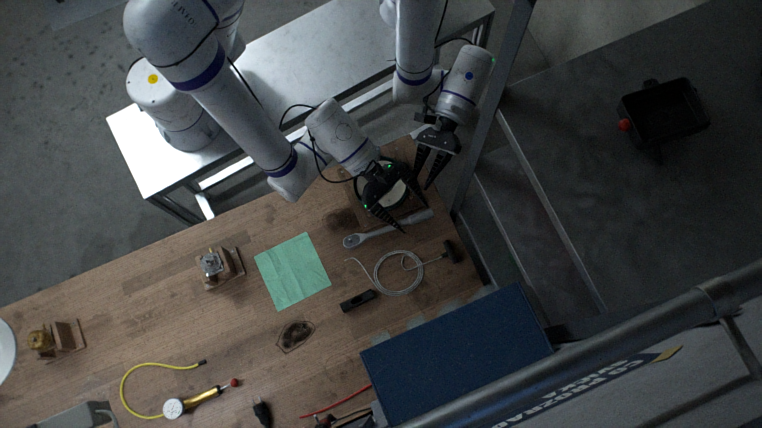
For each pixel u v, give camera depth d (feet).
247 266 5.423
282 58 6.017
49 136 9.119
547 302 3.984
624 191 3.012
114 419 2.819
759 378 1.146
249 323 5.289
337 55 5.995
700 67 3.166
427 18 4.199
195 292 5.385
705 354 1.600
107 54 9.439
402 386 3.451
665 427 1.123
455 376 3.450
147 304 5.378
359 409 5.056
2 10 9.751
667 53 3.196
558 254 4.063
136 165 5.795
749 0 3.253
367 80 5.947
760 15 3.227
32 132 9.151
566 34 8.103
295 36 6.075
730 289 1.163
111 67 9.375
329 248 5.429
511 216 4.148
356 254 5.402
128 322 5.344
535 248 4.082
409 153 5.627
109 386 5.207
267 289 5.359
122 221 8.707
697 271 2.891
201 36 3.381
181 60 3.366
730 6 3.250
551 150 3.087
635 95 3.057
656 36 3.225
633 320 1.181
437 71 5.215
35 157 9.040
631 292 2.881
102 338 5.318
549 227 4.114
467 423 1.134
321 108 4.491
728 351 1.512
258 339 5.249
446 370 3.462
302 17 6.128
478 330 3.511
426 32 4.353
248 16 9.490
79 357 5.285
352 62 5.967
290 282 5.361
